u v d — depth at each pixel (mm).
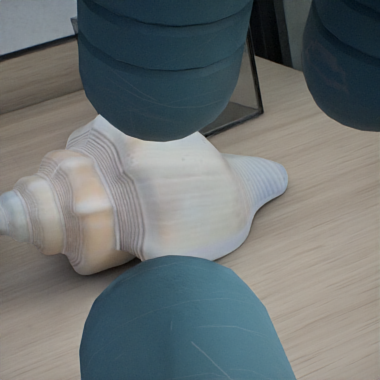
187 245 239
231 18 86
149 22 82
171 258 98
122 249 244
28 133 463
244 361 81
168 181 234
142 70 88
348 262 235
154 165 231
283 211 280
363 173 296
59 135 443
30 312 251
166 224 233
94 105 99
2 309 257
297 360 195
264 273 240
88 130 257
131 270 98
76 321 239
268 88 438
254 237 265
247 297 95
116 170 235
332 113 107
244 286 97
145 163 230
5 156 428
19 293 266
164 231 233
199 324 85
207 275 94
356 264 233
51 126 466
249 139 363
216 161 249
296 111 387
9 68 518
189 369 78
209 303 89
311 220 268
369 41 93
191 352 81
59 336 232
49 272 276
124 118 96
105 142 243
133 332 86
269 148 345
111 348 87
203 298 90
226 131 382
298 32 585
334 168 307
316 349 198
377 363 187
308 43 105
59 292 260
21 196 238
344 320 207
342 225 259
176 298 89
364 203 271
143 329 86
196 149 245
